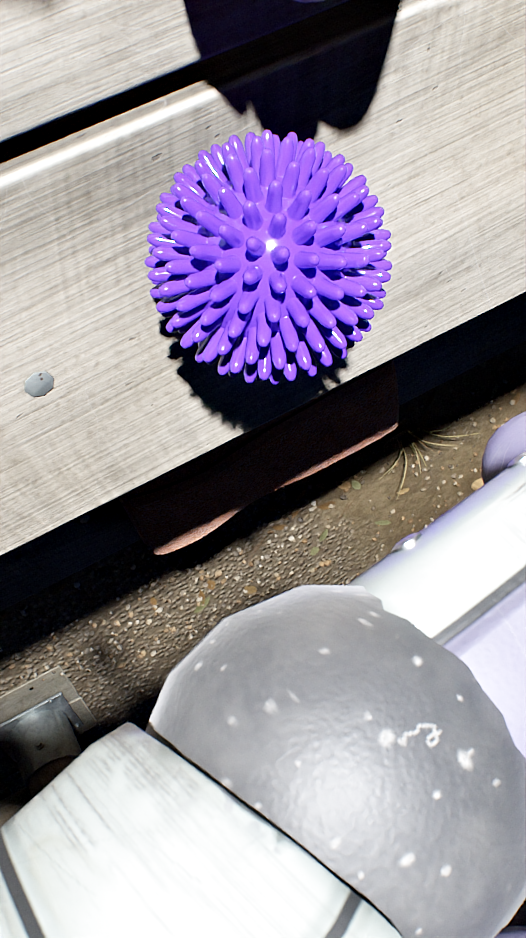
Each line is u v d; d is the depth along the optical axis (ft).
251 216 0.769
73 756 5.739
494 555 0.168
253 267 0.780
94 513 2.677
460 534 0.175
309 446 2.647
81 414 1.043
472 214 1.130
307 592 0.172
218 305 0.809
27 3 0.729
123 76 0.805
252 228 0.789
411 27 0.911
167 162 0.882
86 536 2.727
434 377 3.026
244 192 0.806
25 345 0.944
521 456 0.200
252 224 0.782
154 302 0.986
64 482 1.101
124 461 1.127
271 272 0.794
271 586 6.220
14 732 5.836
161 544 2.655
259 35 0.843
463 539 0.172
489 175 1.099
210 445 1.182
